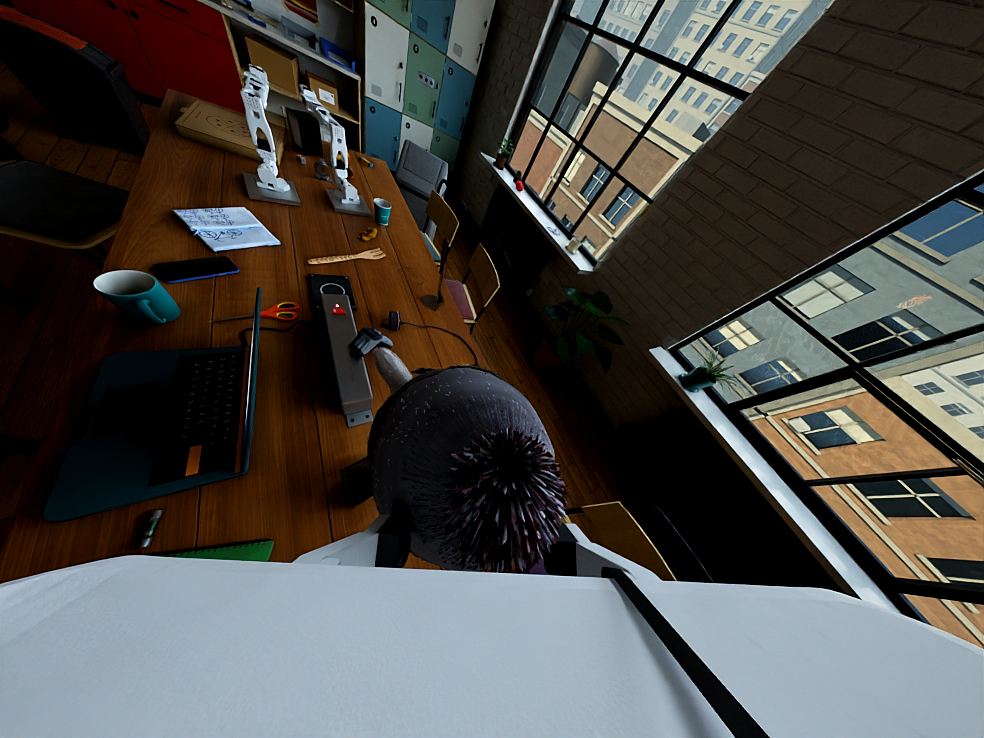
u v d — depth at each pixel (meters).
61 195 0.843
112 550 0.351
